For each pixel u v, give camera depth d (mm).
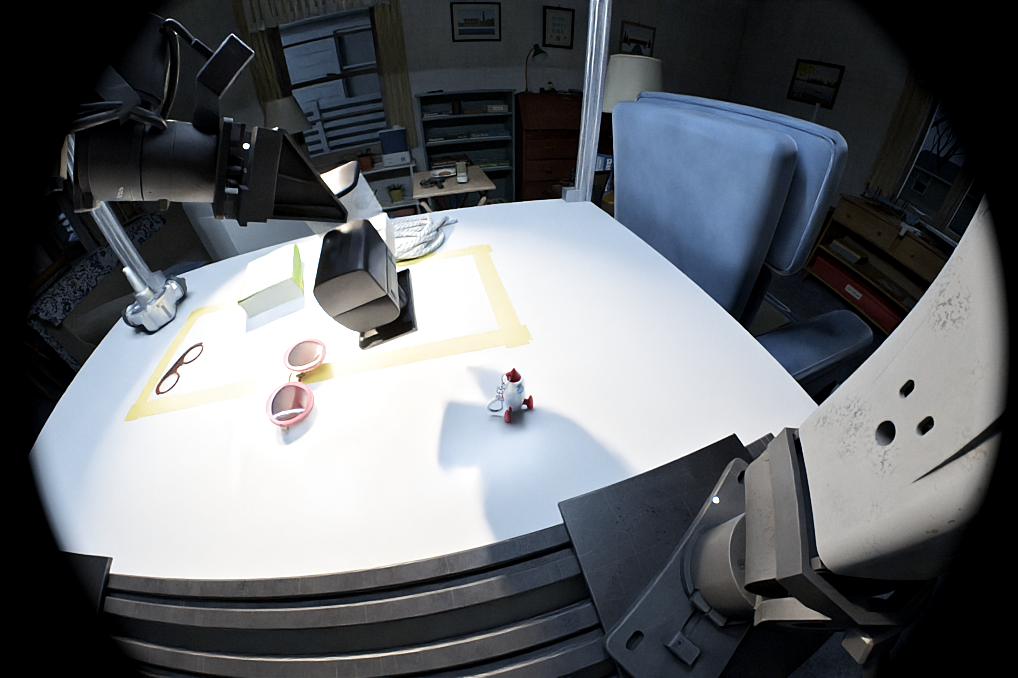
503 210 754
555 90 2073
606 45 521
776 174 343
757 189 377
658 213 655
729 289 529
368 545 224
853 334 625
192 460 261
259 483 254
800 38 1477
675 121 476
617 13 1794
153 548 182
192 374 357
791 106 1879
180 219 1611
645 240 758
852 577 57
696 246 570
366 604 162
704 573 142
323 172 2190
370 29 1613
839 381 1241
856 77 1227
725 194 440
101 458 236
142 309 391
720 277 535
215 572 184
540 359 380
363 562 213
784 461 92
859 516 50
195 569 181
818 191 347
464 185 1258
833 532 57
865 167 1475
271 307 470
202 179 149
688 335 410
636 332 415
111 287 1023
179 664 101
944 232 1059
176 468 250
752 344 396
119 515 194
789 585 67
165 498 223
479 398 338
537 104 2044
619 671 131
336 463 277
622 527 197
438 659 142
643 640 137
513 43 1879
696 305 463
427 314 446
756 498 105
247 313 446
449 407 329
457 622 185
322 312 457
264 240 1195
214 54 113
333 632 170
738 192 411
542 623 159
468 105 2154
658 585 159
